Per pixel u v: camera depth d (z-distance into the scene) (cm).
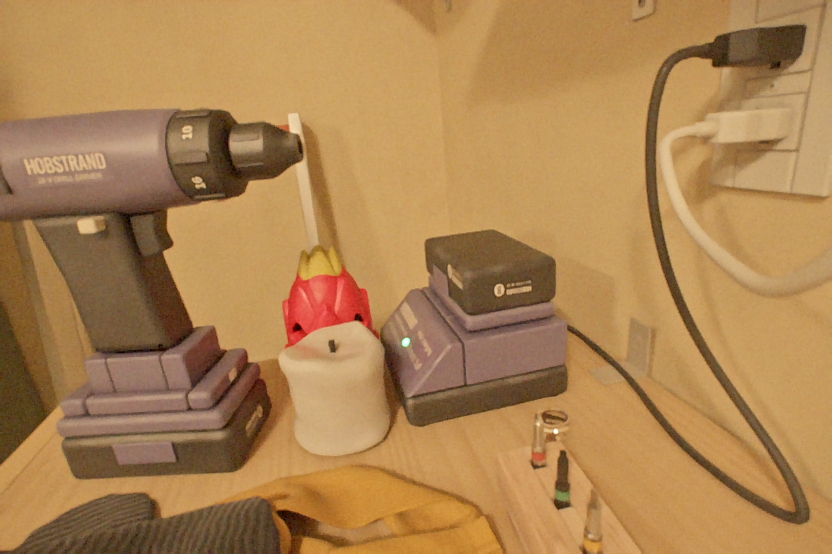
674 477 26.2
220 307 84.3
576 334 43.5
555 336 33.0
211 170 24.3
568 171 45.3
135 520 25.6
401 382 33.6
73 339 72.6
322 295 35.8
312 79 77.0
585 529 18.8
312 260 36.2
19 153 24.0
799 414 25.7
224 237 80.9
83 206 25.5
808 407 25.1
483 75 62.3
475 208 73.9
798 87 22.7
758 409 28.2
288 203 81.9
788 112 22.8
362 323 37.1
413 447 30.8
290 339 36.1
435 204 88.6
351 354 30.6
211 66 72.9
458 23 68.4
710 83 28.0
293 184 81.2
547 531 20.2
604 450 28.9
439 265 36.5
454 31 70.6
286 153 25.5
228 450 28.9
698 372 32.5
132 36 69.3
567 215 46.8
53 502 28.6
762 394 27.8
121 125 24.0
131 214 27.2
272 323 87.5
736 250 28.0
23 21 65.8
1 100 67.8
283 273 85.3
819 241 23.3
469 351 31.6
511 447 30.0
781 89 23.5
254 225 81.6
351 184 83.6
